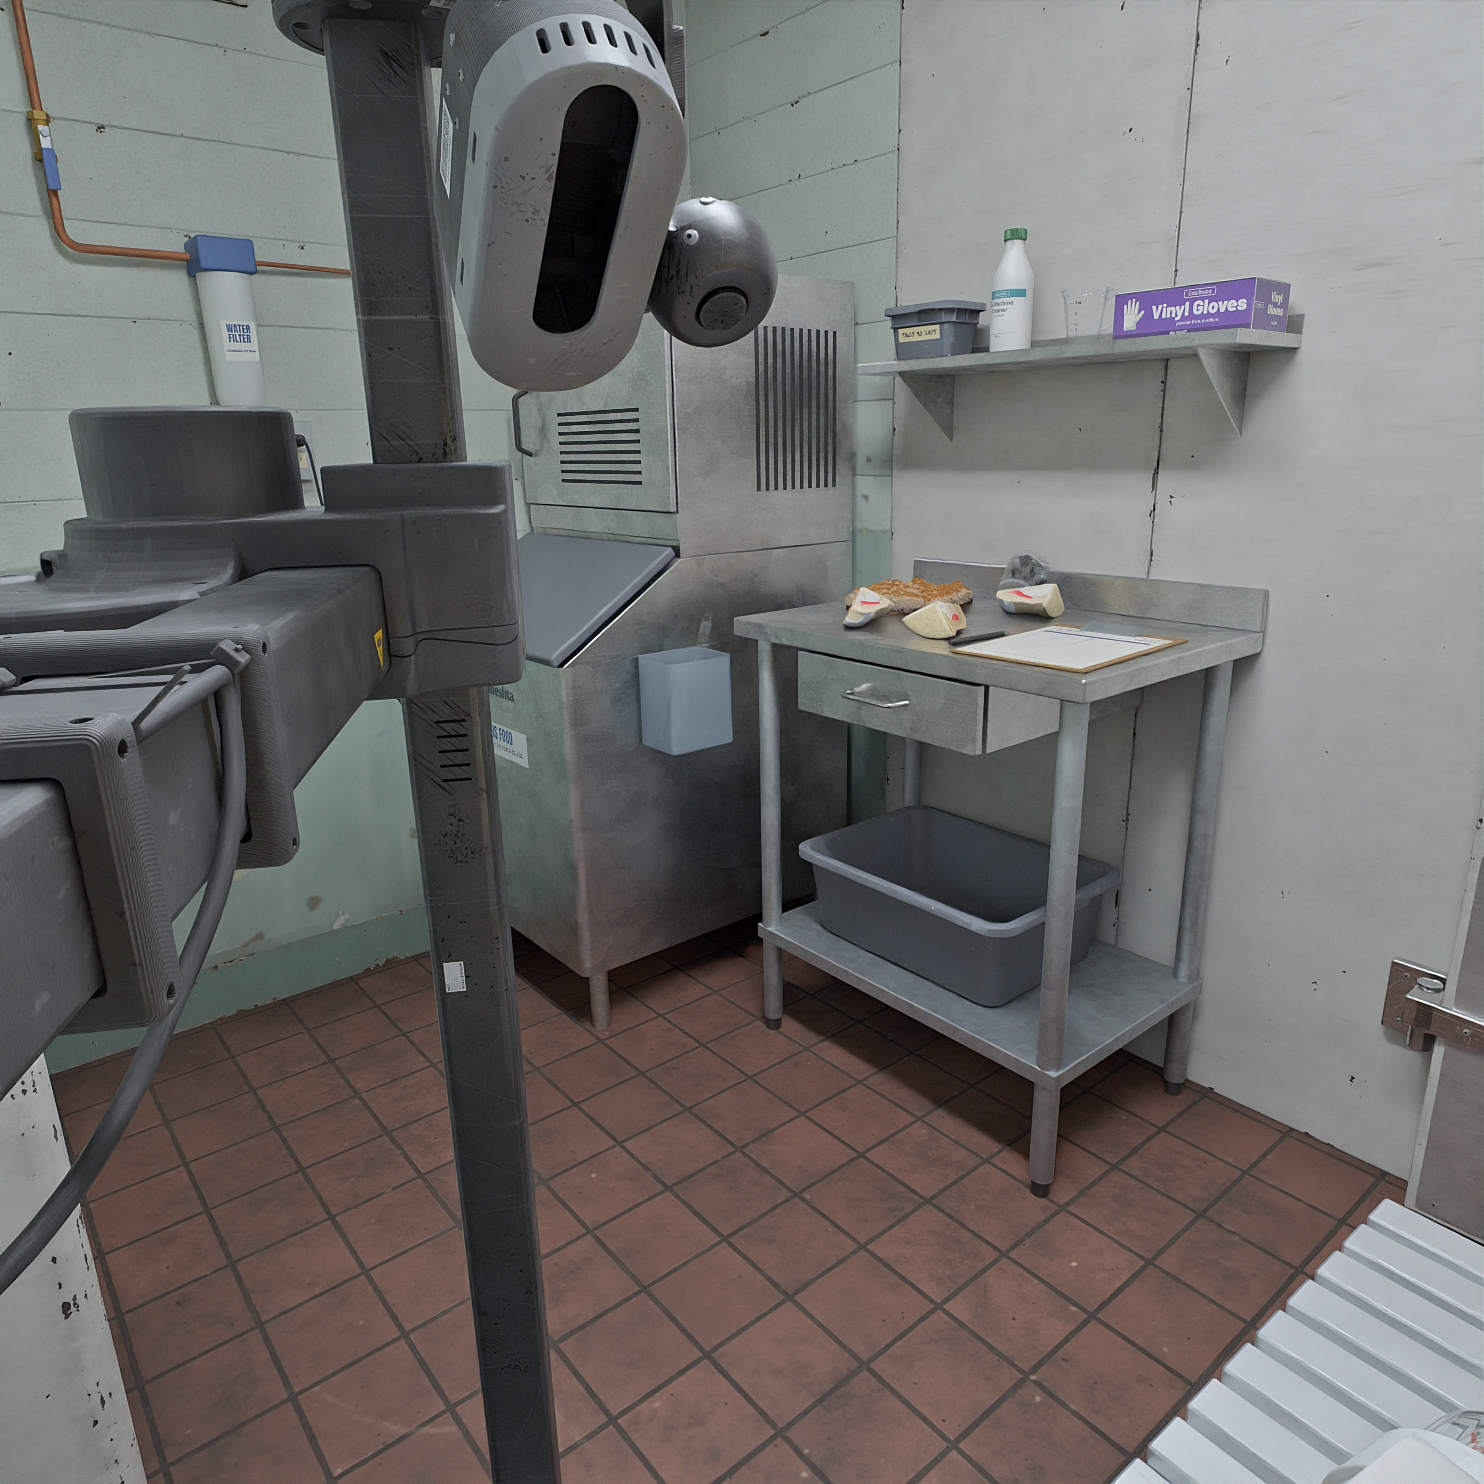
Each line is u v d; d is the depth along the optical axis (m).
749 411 2.080
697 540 2.063
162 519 0.407
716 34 2.428
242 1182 1.768
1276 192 1.576
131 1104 0.193
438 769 0.490
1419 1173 1.602
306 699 0.301
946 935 1.819
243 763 0.229
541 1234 1.637
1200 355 1.557
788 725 2.328
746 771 2.276
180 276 1.950
